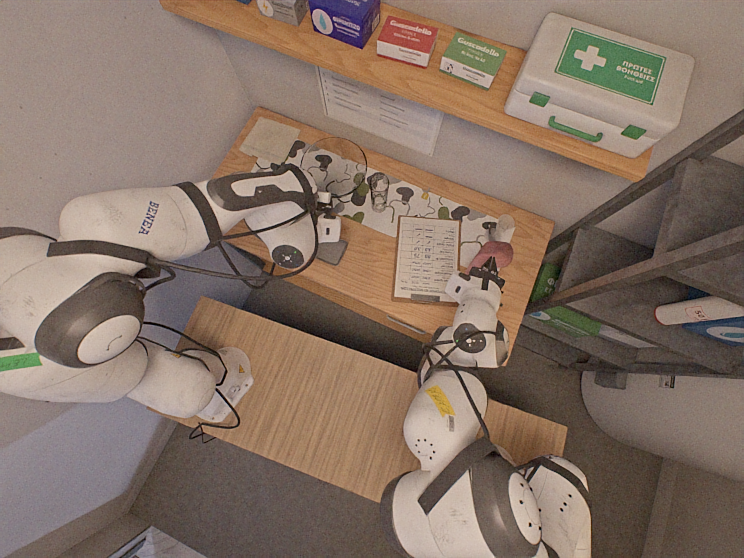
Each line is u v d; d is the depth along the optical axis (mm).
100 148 823
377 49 647
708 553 1362
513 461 881
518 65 653
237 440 934
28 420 946
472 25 664
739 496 1343
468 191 1160
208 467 1731
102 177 857
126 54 790
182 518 1674
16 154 674
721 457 1054
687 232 648
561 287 1011
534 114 597
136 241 395
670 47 560
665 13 523
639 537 1633
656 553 1555
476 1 622
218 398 881
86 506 1351
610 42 552
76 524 1338
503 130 629
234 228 1135
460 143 985
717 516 1386
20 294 335
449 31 676
